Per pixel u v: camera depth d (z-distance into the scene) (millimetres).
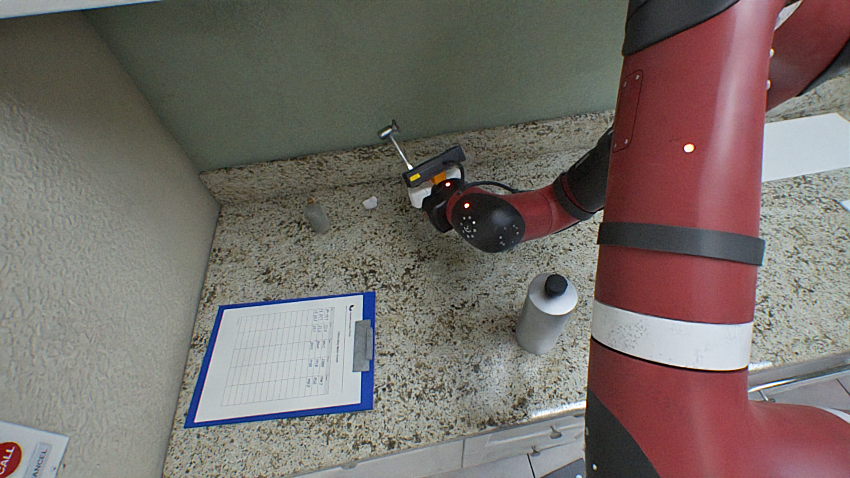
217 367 695
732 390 251
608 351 284
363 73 778
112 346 555
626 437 269
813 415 287
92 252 549
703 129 246
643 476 260
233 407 651
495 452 1122
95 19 622
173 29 654
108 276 570
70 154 541
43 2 337
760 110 245
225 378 682
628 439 267
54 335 471
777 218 863
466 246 847
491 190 948
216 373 688
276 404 652
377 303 768
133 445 562
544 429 956
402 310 757
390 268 818
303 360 697
